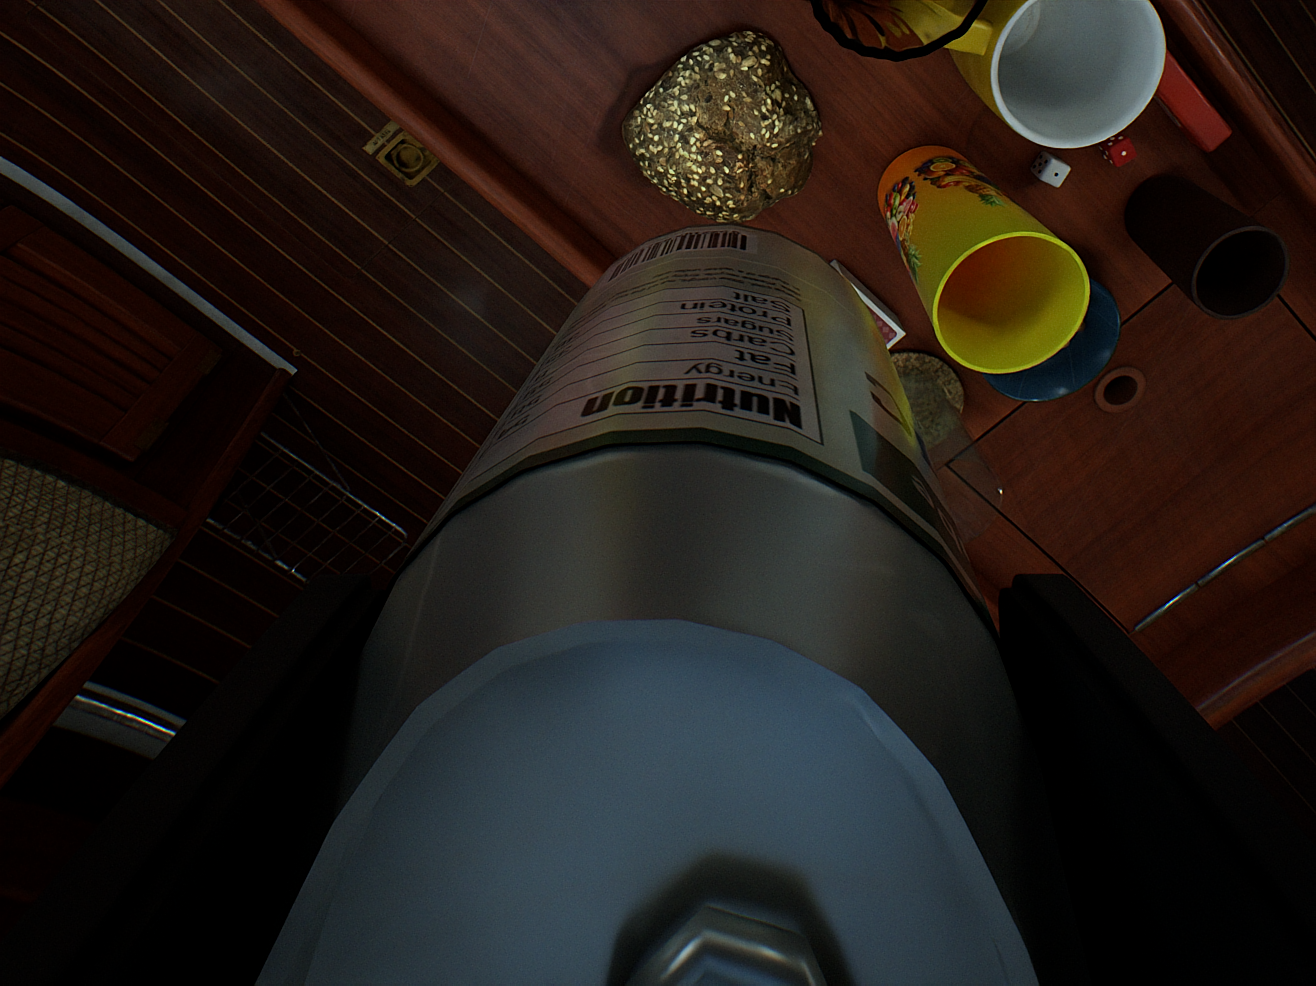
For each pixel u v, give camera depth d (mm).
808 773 64
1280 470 619
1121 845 72
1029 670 84
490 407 1399
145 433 1085
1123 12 420
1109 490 611
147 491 1035
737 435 79
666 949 64
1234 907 62
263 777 67
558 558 68
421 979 66
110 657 1452
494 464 85
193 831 63
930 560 75
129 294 1209
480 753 66
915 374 561
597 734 65
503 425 100
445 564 73
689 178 472
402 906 66
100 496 979
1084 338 547
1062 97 452
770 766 65
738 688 65
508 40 481
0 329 1064
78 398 1061
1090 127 418
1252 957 62
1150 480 612
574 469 76
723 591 65
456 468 1426
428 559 76
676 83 471
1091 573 631
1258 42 1346
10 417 1023
